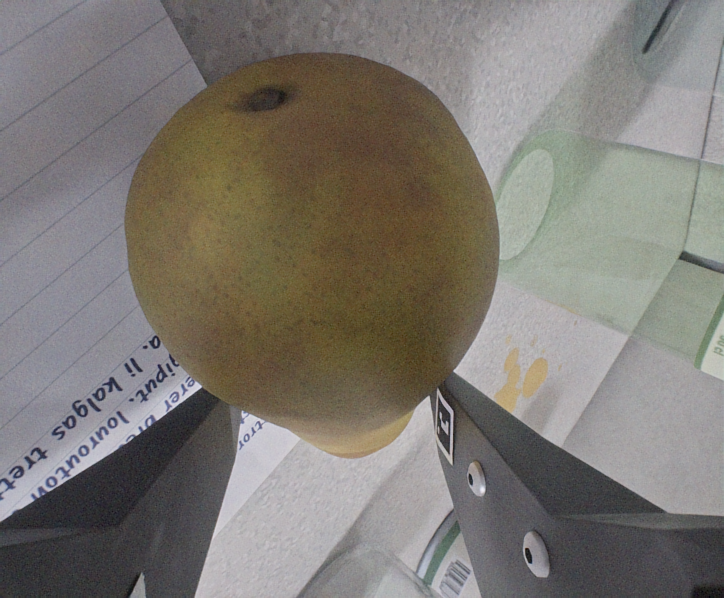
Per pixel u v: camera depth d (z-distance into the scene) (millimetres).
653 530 51
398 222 64
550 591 72
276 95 71
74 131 87
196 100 78
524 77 181
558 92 203
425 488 269
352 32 121
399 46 133
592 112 234
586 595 64
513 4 160
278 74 76
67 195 90
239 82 77
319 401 74
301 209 61
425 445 247
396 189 65
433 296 69
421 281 67
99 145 91
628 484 457
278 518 180
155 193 67
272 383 72
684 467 447
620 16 216
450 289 70
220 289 65
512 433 92
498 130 183
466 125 168
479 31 154
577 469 81
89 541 62
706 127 393
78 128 87
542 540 74
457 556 298
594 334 396
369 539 243
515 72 176
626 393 494
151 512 78
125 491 76
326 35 116
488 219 76
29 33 78
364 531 236
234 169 63
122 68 89
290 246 62
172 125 75
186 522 91
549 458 84
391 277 65
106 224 97
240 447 150
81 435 111
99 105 88
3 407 97
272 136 64
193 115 72
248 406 80
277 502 175
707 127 390
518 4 162
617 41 223
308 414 77
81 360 104
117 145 93
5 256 87
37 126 83
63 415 106
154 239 67
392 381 74
